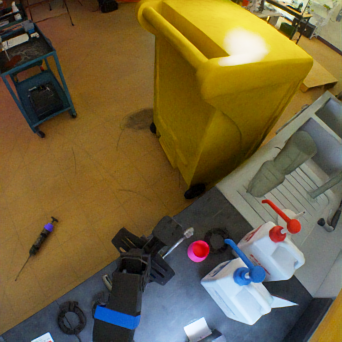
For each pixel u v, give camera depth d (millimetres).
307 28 4270
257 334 599
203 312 633
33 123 1839
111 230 1615
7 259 1373
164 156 2024
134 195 1789
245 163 966
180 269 703
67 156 1918
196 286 677
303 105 2549
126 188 1815
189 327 600
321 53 4031
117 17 3667
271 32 915
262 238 560
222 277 508
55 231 1551
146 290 656
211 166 1482
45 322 555
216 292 558
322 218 817
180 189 1862
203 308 640
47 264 1412
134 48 3020
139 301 295
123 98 2391
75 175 1826
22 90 2075
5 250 1405
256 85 831
